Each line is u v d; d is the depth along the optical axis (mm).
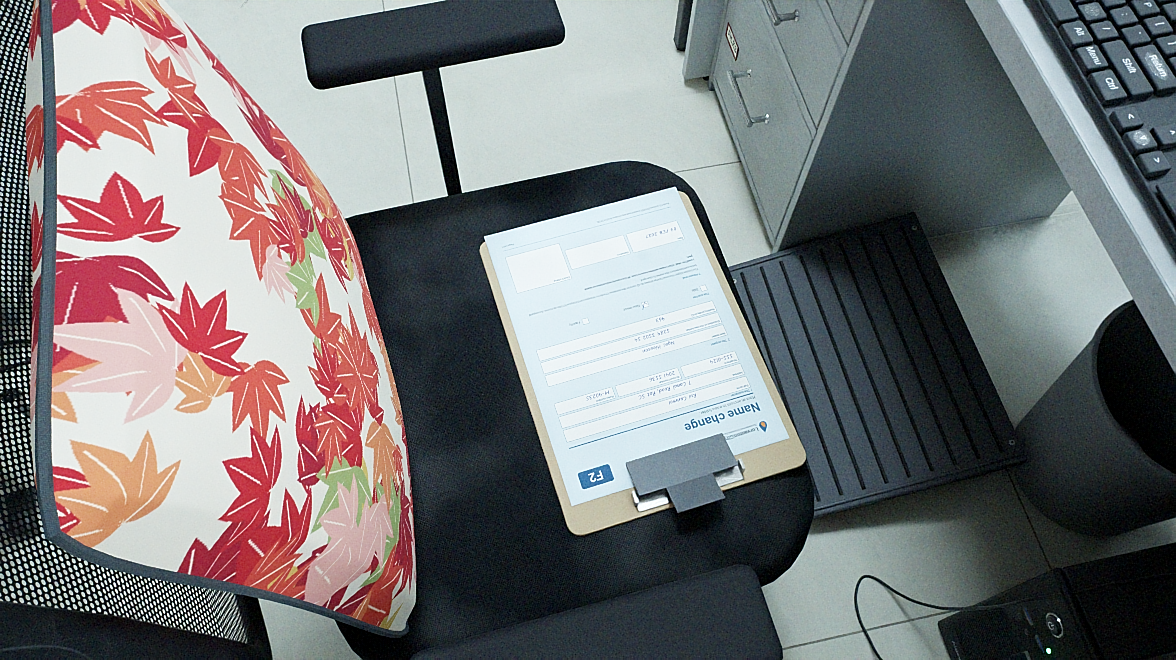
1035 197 1451
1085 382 1088
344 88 1633
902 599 1227
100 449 399
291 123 1595
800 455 809
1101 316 1433
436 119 893
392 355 851
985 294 1450
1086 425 1092
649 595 587
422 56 803
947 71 1111
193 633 518
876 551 1257
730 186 1542
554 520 780
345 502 582
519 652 568
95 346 422
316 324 585
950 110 1187
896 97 1137
